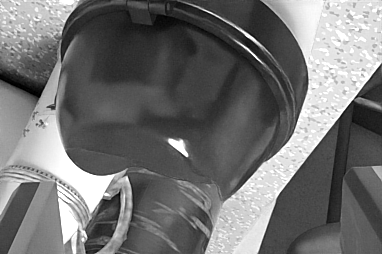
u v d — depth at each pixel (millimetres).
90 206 427
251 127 220
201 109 210
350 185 161
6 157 490
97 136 218
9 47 508
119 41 215
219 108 212
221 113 213
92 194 425
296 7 238
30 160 415
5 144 494
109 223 512
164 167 262
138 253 495
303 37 241
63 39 241
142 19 214
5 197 403
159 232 506
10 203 154
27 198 156
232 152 217
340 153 1362
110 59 214
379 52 399
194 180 262
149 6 210
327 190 1767
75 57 224
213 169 217
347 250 165
